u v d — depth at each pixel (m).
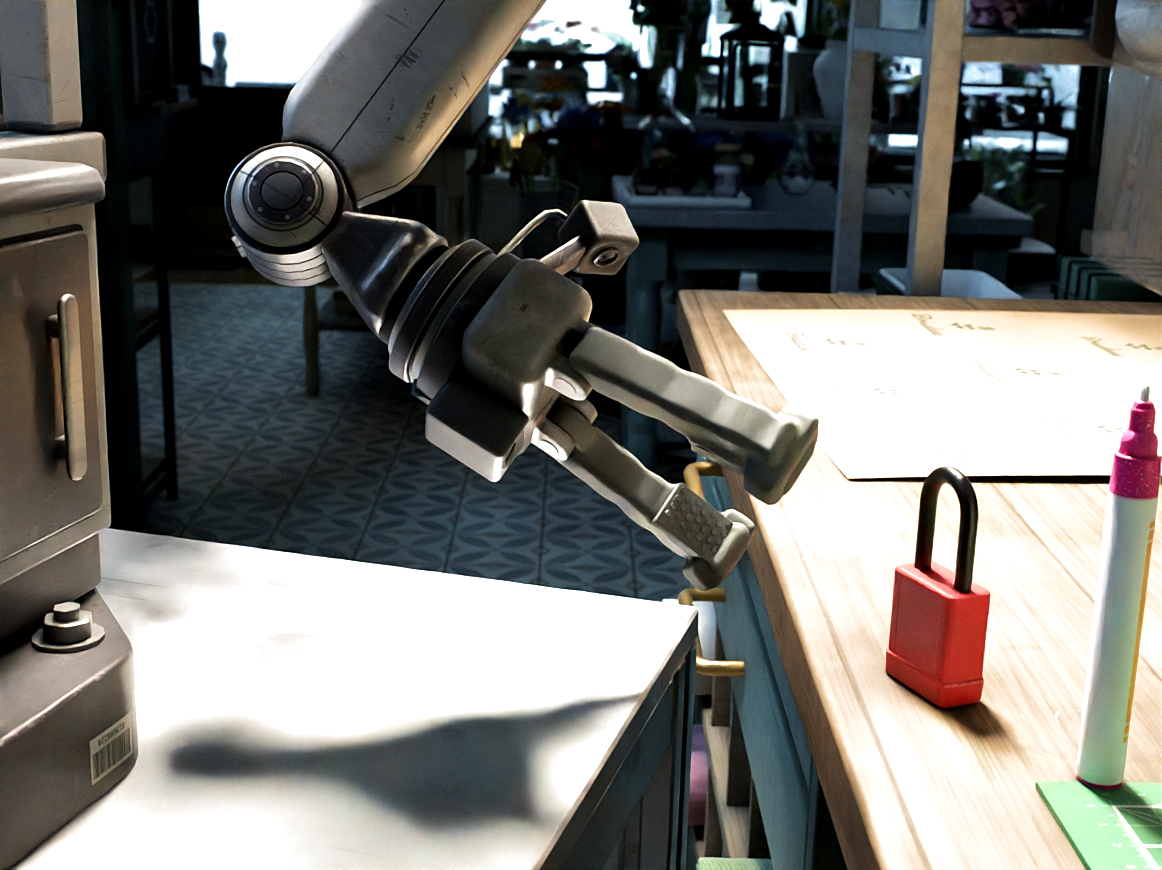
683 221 3.358
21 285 0.543
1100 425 1.020
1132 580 0.512
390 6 0.643
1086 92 7.029
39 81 0.694
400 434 4.300
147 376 4.871
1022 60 1.461
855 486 0.874
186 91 3.409
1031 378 1.148
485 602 0.747
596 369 0.574
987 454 0.944
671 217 3.356
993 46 1.458
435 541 3.456
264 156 0.621
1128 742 0.573
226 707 0.629
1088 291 1.660
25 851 0.515
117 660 0.561
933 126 1.475
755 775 0.999
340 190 0.623
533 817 0.550
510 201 6.557
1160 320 1.372
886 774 0.544
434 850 0.527
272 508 3.647
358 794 0.563
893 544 0.780
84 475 0.591
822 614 0.687
